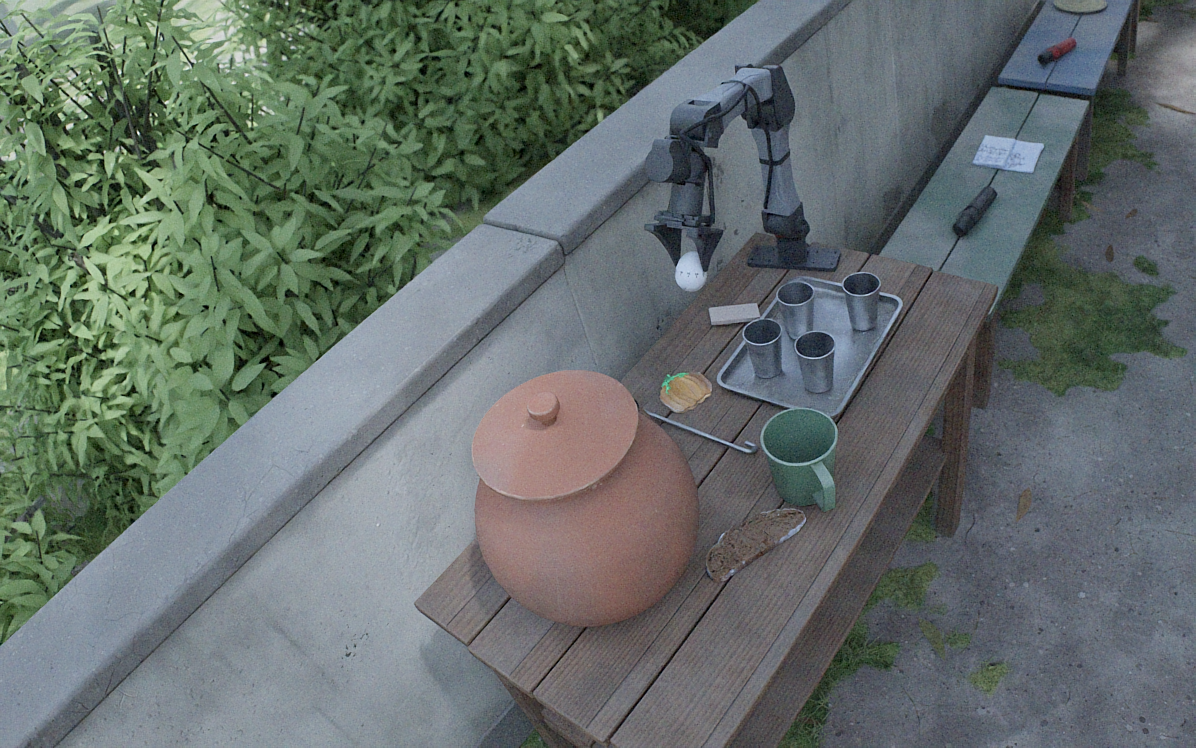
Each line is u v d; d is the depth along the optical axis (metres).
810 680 1.477
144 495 2.763
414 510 1.424
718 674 1.099
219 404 2.360
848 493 1.266
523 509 1.063
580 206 1.555
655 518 1.058
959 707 1.624
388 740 1.520
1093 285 2.433
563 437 1.051
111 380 2.541
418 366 1.332
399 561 1.427
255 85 3.720
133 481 2.715
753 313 1.643
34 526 2.423
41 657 1.050
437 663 1.572
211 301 2.085
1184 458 1.872
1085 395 2.136
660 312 1.830
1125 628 1.613
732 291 1.739
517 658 1.212
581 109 4.212
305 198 2.573
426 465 1.419
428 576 1.492
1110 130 3.062
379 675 1.458
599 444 1.035
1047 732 1.511
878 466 1.287
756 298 1.699
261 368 2.239
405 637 1.486
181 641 1.125
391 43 3.648
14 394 2.498
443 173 3.968
